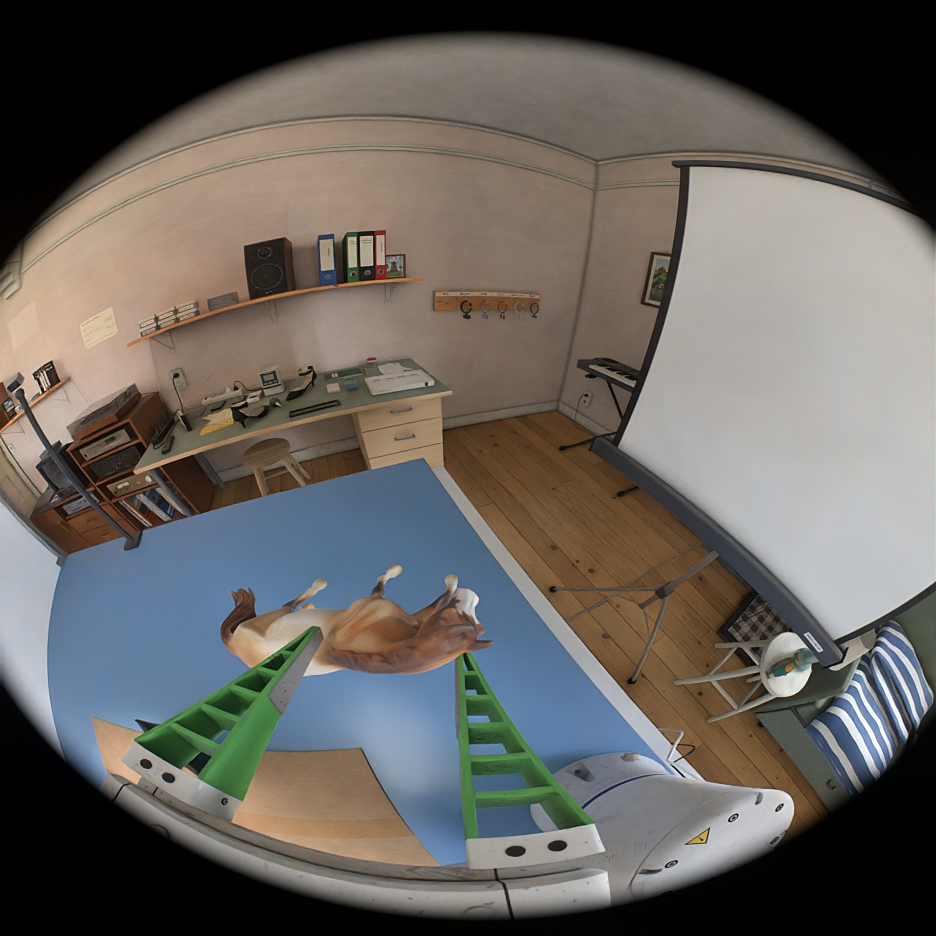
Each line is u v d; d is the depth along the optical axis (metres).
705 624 1.095
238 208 0.610
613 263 1.544
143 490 1.071
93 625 0.217
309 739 0.227
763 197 0.156
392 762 0.221
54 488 0.600
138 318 0.737
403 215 1.073
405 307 1.563
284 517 0.578
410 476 0.710
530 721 0.291
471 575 0.504
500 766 0.051
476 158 0.836
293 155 0.459
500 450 2.208
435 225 1.193
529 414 2.700
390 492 0.663
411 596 0.462
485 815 0.146
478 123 0.554
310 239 0.983
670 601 1.228
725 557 0.598
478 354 2.046
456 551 0.544
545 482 1.939
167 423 1.065
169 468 1.153
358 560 0.512
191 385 1.226
